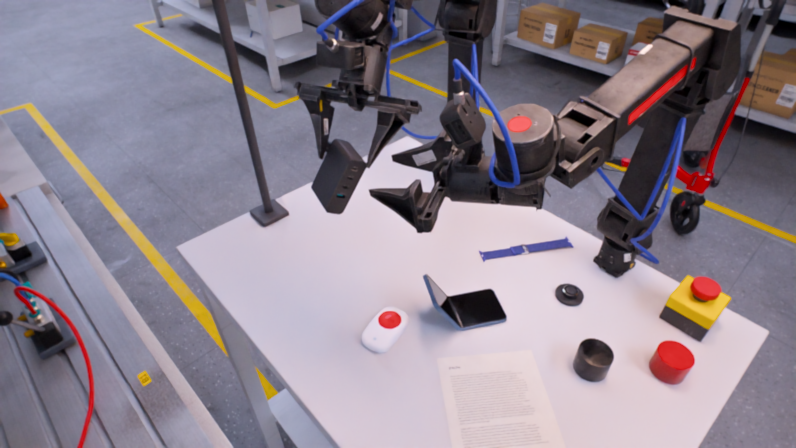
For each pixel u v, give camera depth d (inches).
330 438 25.73
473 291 32.69
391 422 25.99
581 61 130.92
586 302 32.24
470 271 34.53
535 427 25.67
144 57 156.07
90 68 149.58
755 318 73.30
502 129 18.34
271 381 65.90
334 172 24.99
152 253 85.52
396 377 28.07
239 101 32.78
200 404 28.34
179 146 113.44
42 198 41.85
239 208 95.19
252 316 31.61
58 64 152.29
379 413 26.39
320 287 33.50
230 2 172.13
